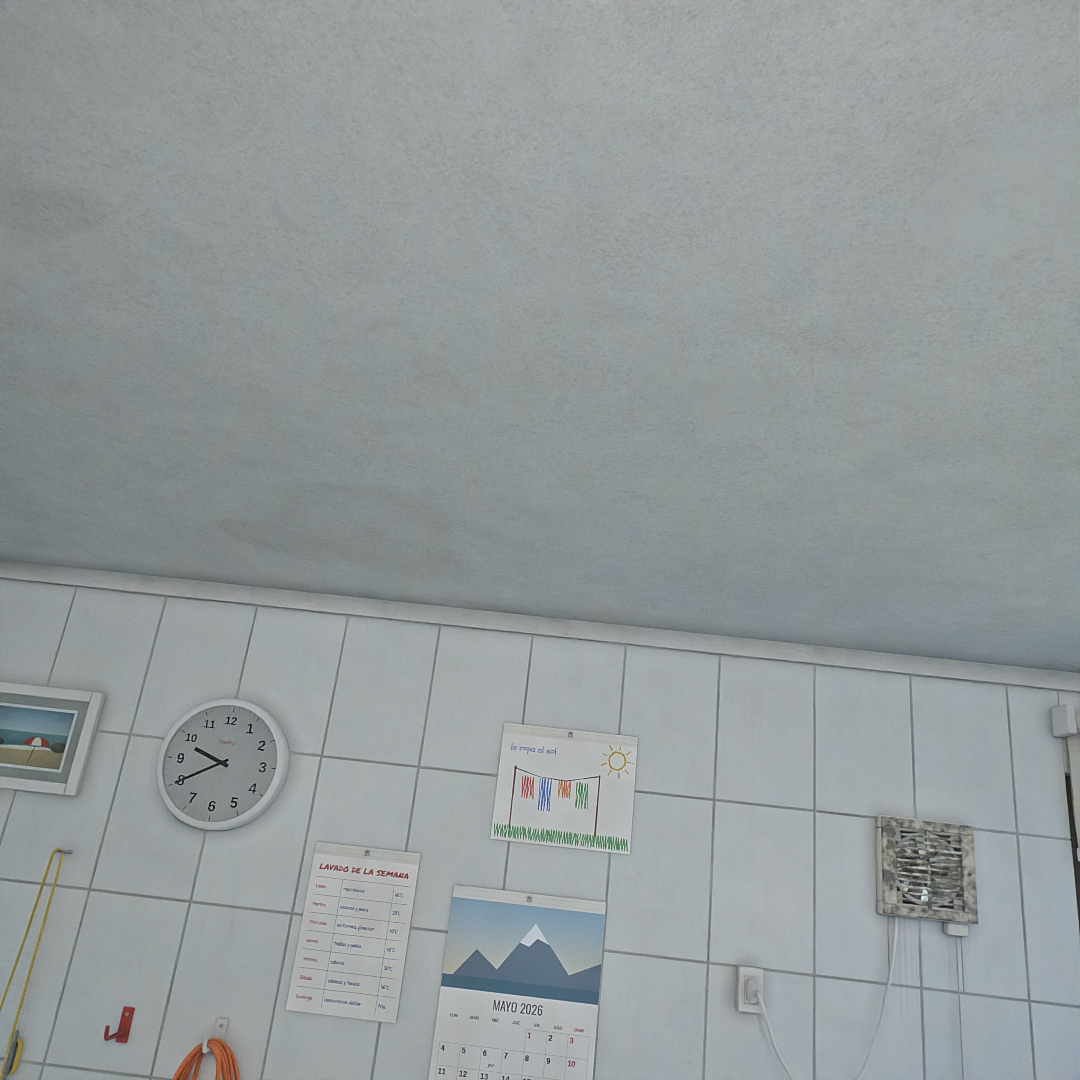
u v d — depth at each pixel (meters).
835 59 0.574
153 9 0.595
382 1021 1.671
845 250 0.742
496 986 1.691
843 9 0.542
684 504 1.276
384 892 1.749
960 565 1.383
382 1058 1.654
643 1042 1.663
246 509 1.496
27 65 0.651
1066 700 1.884
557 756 1.839
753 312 0.835
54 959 1.711
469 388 1.028
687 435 1.079
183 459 1.321
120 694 1.888
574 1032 1.664
